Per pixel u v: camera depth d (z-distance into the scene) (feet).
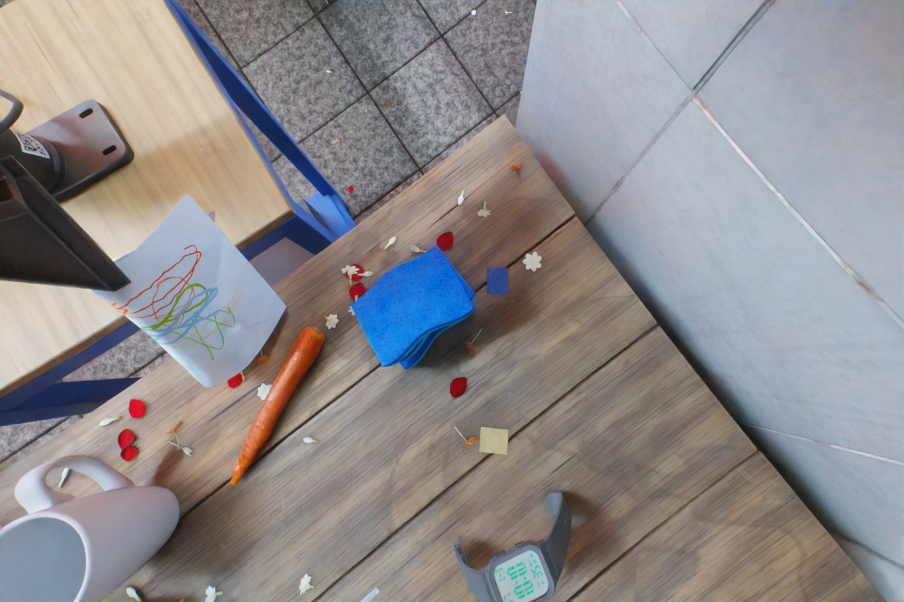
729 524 1.304
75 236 0.833
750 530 1.300
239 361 1.279
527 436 1.366
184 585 1.364
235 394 1.434
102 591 1.114
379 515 1.358
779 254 0.989
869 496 1.269
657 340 1.386
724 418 1.344
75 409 1.895
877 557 1.425
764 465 1.321
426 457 1.373
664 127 1.069
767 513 1.304
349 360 1.429
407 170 4.093
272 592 1.347
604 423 1.359
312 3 4.376
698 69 0.891
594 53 1.136
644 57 0.997
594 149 1.391
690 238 1.223
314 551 1.355
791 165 0.840
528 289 1.430
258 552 1.364
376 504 1.363
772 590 1.279
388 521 1.354
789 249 0.958
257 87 4.287
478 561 1.325
